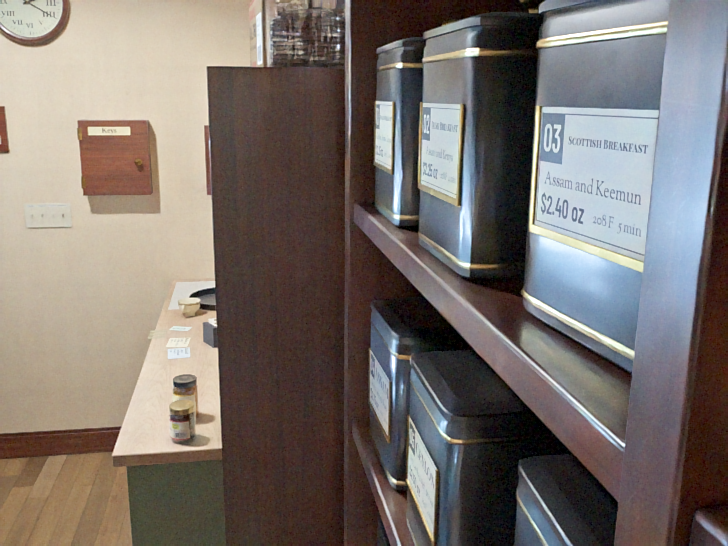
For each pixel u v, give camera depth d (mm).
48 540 2924
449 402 484
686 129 184
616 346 289
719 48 170
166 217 3447
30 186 3310
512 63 399
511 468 483
